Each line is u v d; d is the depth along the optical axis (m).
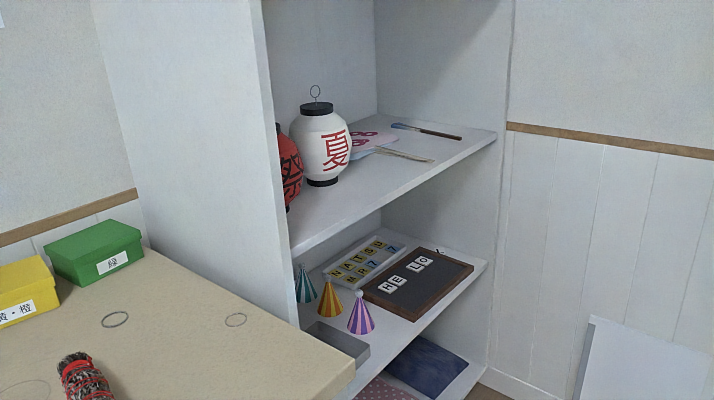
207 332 0.655
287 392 0.553
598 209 1.155
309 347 0.620
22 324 0.689
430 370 1.438
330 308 1.167
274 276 0.726
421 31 1.258
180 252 0.898
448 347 1.585
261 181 0.665
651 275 1.130
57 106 0.792
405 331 1.112
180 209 0.840
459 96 1.253
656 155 1.039
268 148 0.632
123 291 0.753
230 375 0.581
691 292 1.088
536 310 1.359
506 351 1.474
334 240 1.416
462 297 1.476
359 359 1.004
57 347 0.641
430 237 1.474
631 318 1.195
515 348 1.449
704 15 0.911
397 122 1.339
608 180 1.118
